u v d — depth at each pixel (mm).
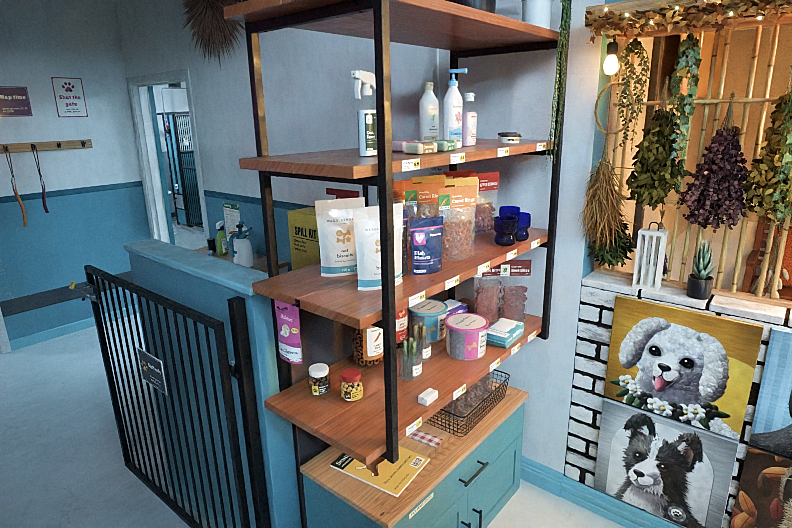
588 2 1808
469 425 1952
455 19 1342
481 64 2136
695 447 1896
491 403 2025
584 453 2246
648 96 2363
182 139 7862
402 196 1795
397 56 2408
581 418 2210
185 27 3531
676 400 1903
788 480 1715
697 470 1910
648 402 1976
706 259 1772
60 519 2265
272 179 3270
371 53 2506
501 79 2093
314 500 1747
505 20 1466
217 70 3395
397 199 1787
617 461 2119
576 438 2250
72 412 3109
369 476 1673
